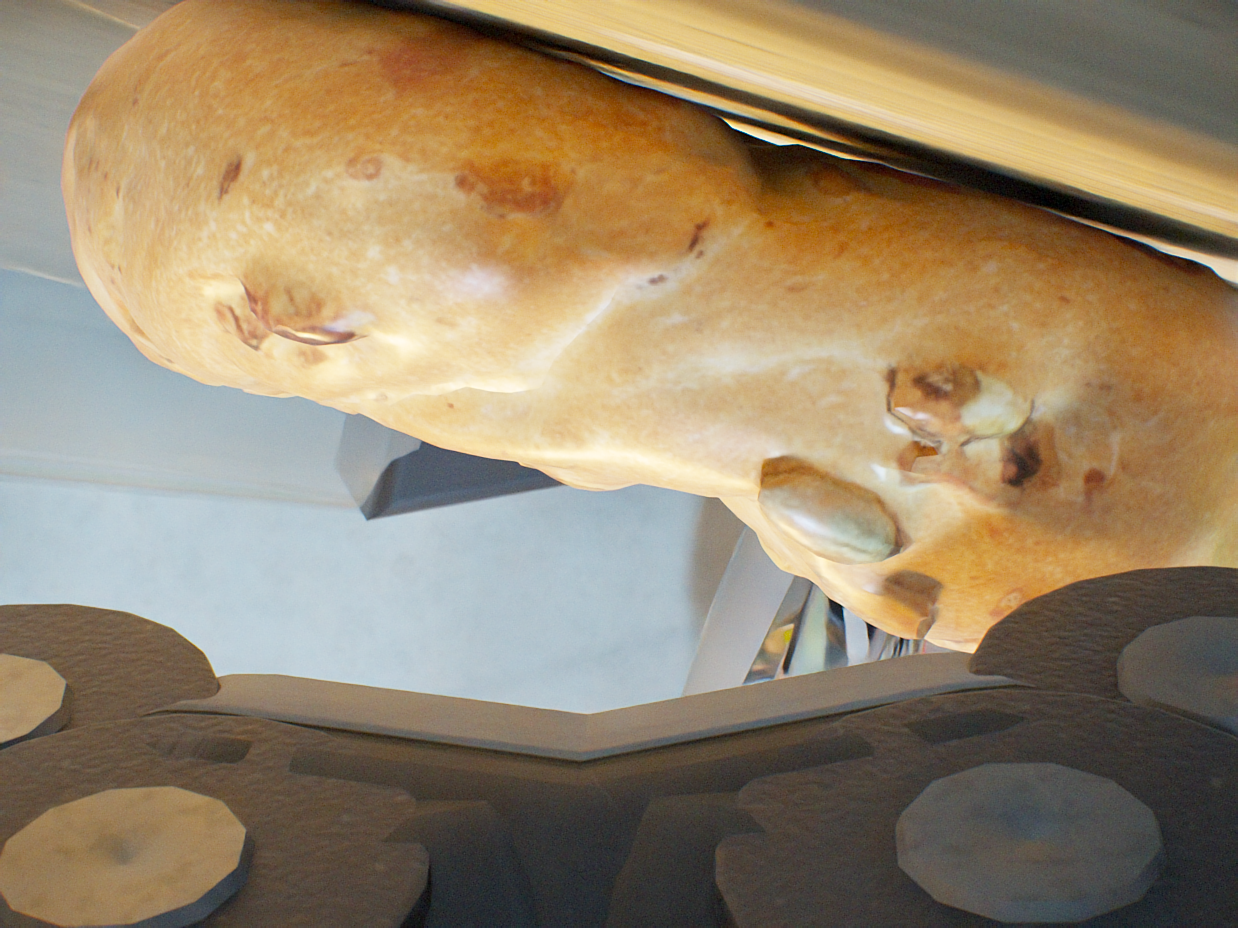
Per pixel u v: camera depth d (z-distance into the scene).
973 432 0.137
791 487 0.137
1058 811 0.067
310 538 0.595
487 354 0.140
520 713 0.077
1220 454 0.148
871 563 0.143
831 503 0.137
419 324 0.139
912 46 0.093
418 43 0.140
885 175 0.142
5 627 0.083
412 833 0.069
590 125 0.136
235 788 0.072
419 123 0.136
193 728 0.075
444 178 0.135
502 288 0.136
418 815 0.070
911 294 0.136
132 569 0.582
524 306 0.137
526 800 0.070
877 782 0.070
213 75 0.144
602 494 0.616
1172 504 0.146
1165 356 0.142
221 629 0.593
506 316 0.138
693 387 0.138
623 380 0.139
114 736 0.075
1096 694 0.075
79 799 0.071
